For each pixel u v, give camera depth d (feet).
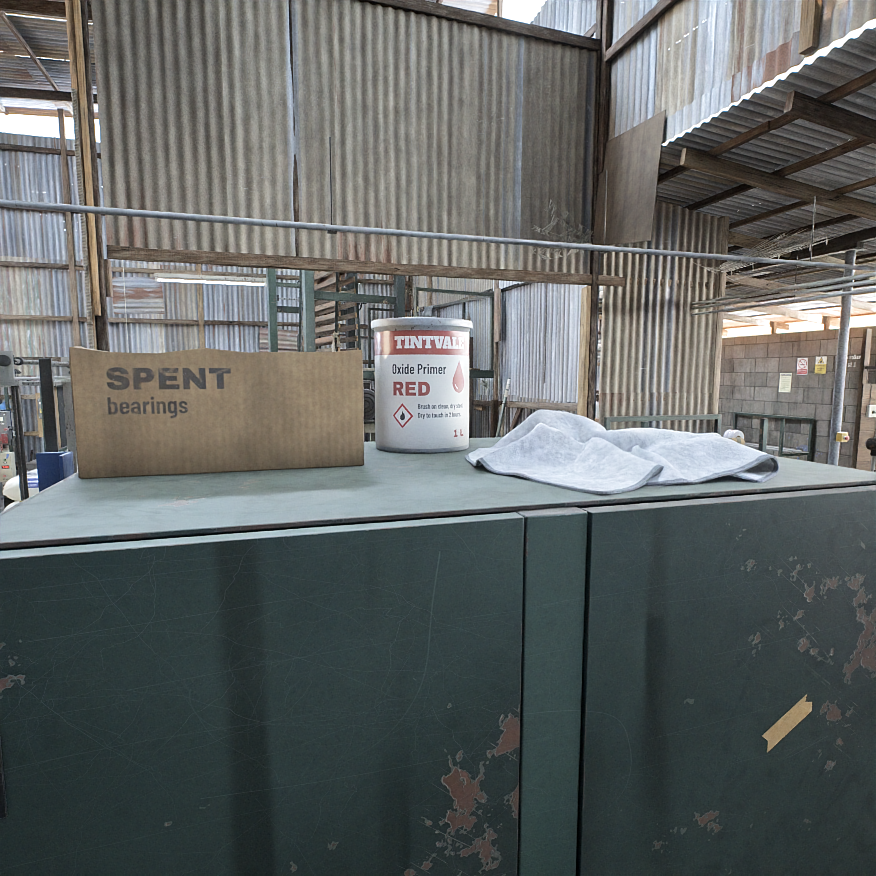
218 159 11.646
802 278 22.059
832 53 8.931
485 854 1.380
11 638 1.030
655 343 15.653
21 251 26.984
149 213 5.946
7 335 27.229
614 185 13.810
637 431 2.023
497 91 13.473
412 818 1.310
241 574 1.136
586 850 1.469
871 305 23.922
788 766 1.650
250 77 11.628
